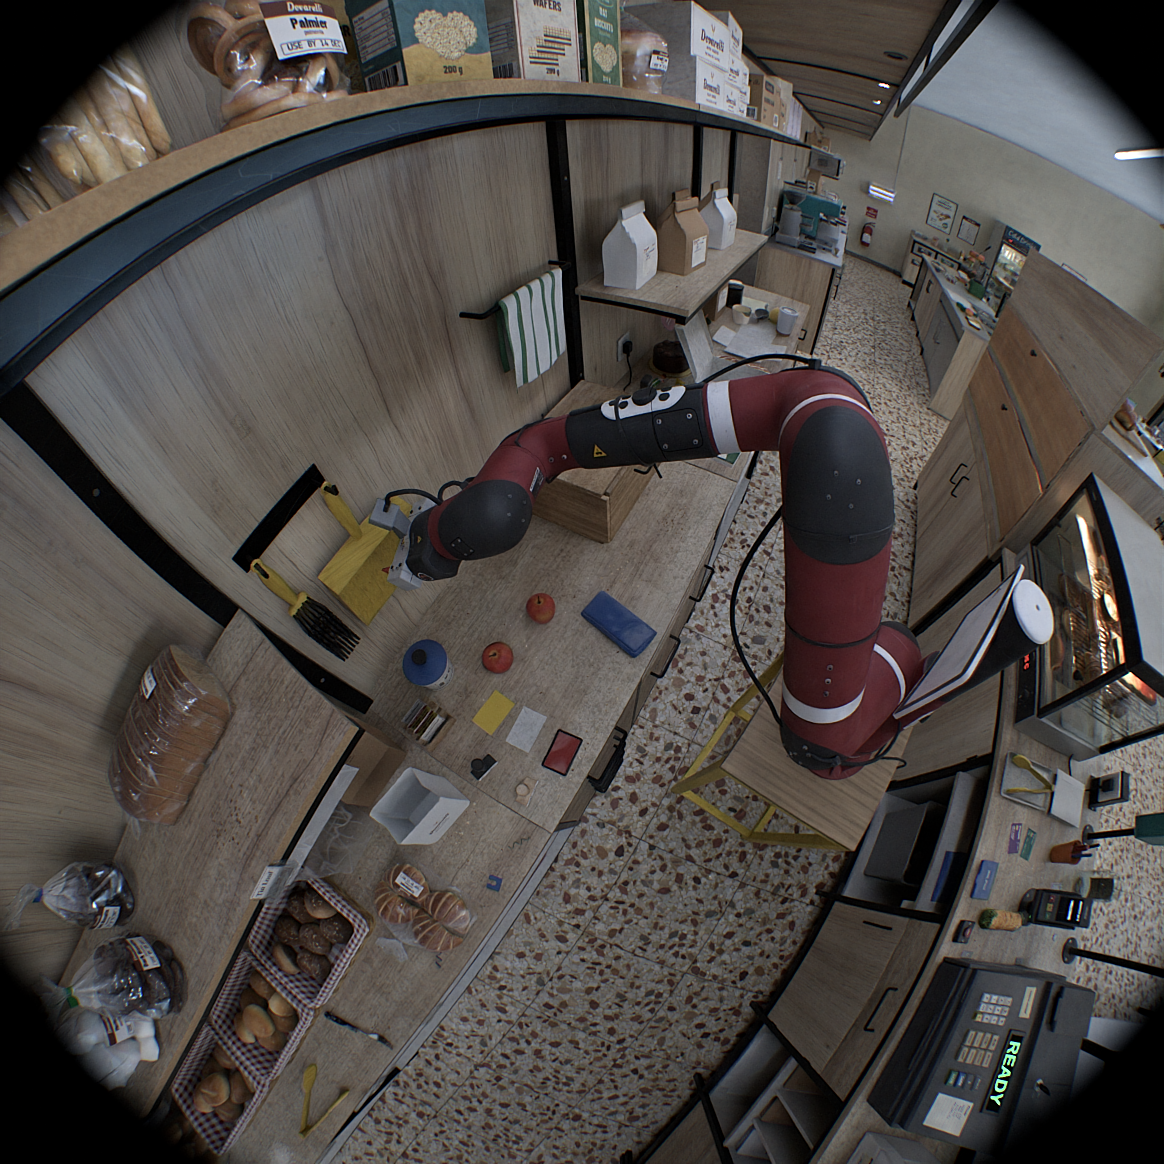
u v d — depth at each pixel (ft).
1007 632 1.097
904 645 1.772
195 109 0.388
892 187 11.878
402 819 2.417
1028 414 3.129
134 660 1.134
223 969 0.763
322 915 1.873
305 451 1.793
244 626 1.587
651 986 3.748
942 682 1.279
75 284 0.200
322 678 2.367
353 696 2.714
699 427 1.526
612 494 3.123
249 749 1.295
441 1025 3.317
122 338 0.675
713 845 4.762
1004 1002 0.910
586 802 4.291
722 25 1.042
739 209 7.652
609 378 4.543
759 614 6.410
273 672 1.473
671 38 1.054
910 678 1.725
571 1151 2.024
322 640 2.163
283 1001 1.389
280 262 1.140
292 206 1.003
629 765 5.393
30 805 0.523
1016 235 8.416
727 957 3.890
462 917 2.061
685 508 3.752
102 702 0.953
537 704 2.938
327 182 1.055
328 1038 1.418
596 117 1.646
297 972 1.620
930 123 7.558
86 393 0.627
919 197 11.367
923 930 1.960
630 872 4.651
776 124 2.749
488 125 1.352
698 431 1.536
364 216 1.346
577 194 2.497
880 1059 1.176
